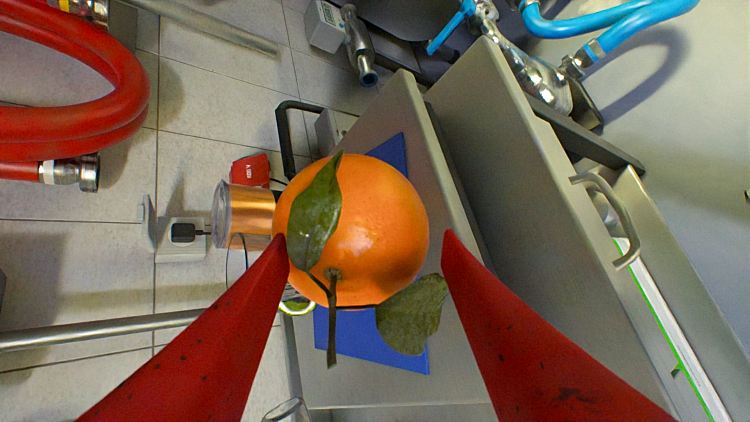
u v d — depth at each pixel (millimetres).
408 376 377
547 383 67
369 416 575
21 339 427
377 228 128
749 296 804
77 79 692
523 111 378
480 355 93
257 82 1001
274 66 1079
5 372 462
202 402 65
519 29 1320
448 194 349
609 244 441
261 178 737
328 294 120
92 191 581
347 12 1171
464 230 337
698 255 879
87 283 556
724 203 845
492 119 406
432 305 143
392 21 1301
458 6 1172
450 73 463
